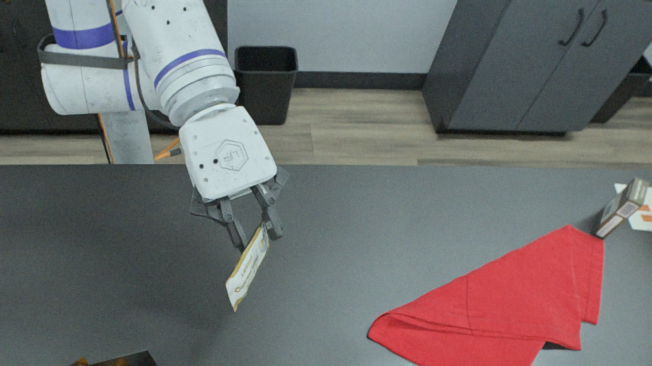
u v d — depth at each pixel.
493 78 1.888
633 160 2.174
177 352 0.640
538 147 2.203
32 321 0.660
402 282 0.702
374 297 0.688
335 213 0.767
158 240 0.734
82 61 0.642
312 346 0.647
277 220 0.586
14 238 0.733
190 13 0.547
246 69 2.148
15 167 0.810
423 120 2.282
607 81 1.892
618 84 1.903
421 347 0.641
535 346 0.635
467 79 1.925
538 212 0.776
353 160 2.134
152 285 0.693
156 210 0.765
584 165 2.148
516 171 0.823
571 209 0.781
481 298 0.678
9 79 1.857
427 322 0.656
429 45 2.188
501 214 0.772
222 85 0.552
